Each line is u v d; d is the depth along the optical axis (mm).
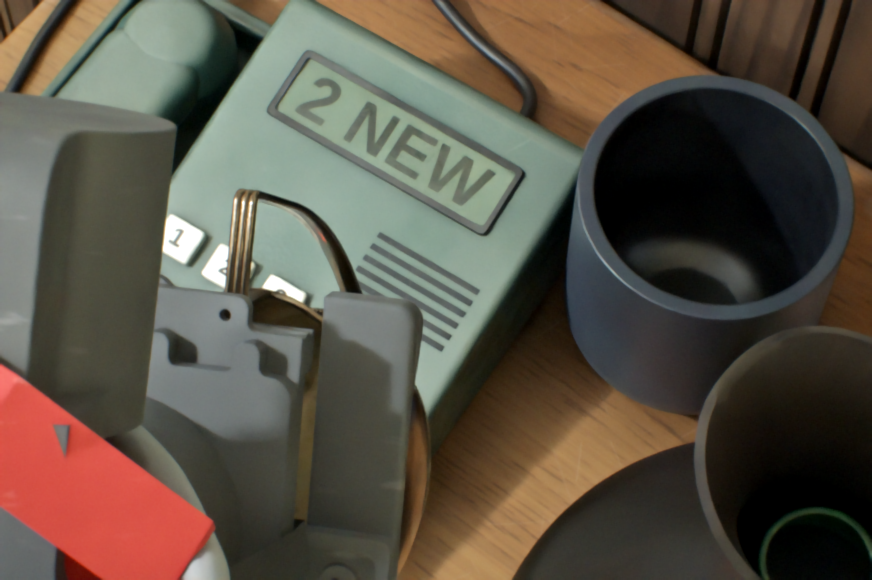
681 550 618
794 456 582
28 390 352
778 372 551
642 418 807
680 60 872
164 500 362
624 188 795
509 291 766
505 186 772
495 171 773
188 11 807
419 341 497
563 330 821
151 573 360
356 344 491
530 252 767
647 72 870
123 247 378
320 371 494
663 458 691
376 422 492
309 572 495
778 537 754
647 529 646
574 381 813
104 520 356
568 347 818
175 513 362
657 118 761
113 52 799
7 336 353
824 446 580
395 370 490
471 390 791
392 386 491
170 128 388
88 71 796
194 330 479
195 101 806
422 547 784
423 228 773
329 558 494
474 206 771
